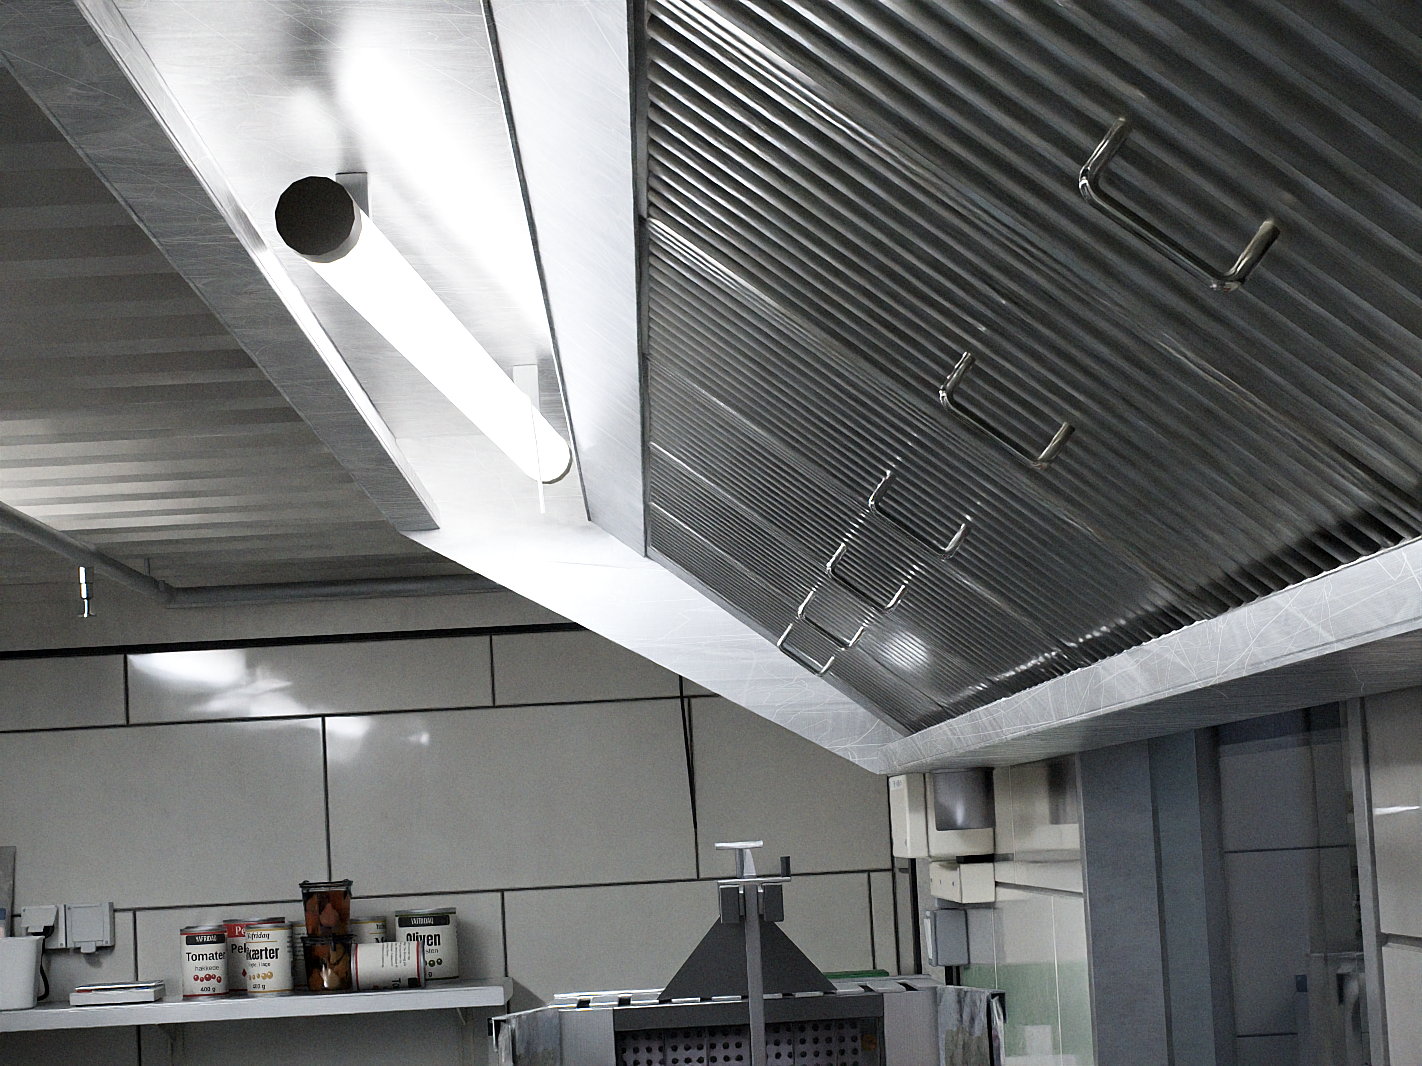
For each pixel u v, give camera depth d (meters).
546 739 5.486
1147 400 1.320
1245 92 0.903
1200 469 1.382
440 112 2.097
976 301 1.358
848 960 5.462
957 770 3.503
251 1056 5.431
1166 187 1.024
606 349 2.242
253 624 5.495
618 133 1.499
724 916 2.801
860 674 3.378
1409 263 0.940
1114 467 1.496
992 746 2.535
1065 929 3.210
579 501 3.751
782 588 3.060
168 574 5.471
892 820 4.046
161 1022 5.107
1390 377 1.057
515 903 5.461
